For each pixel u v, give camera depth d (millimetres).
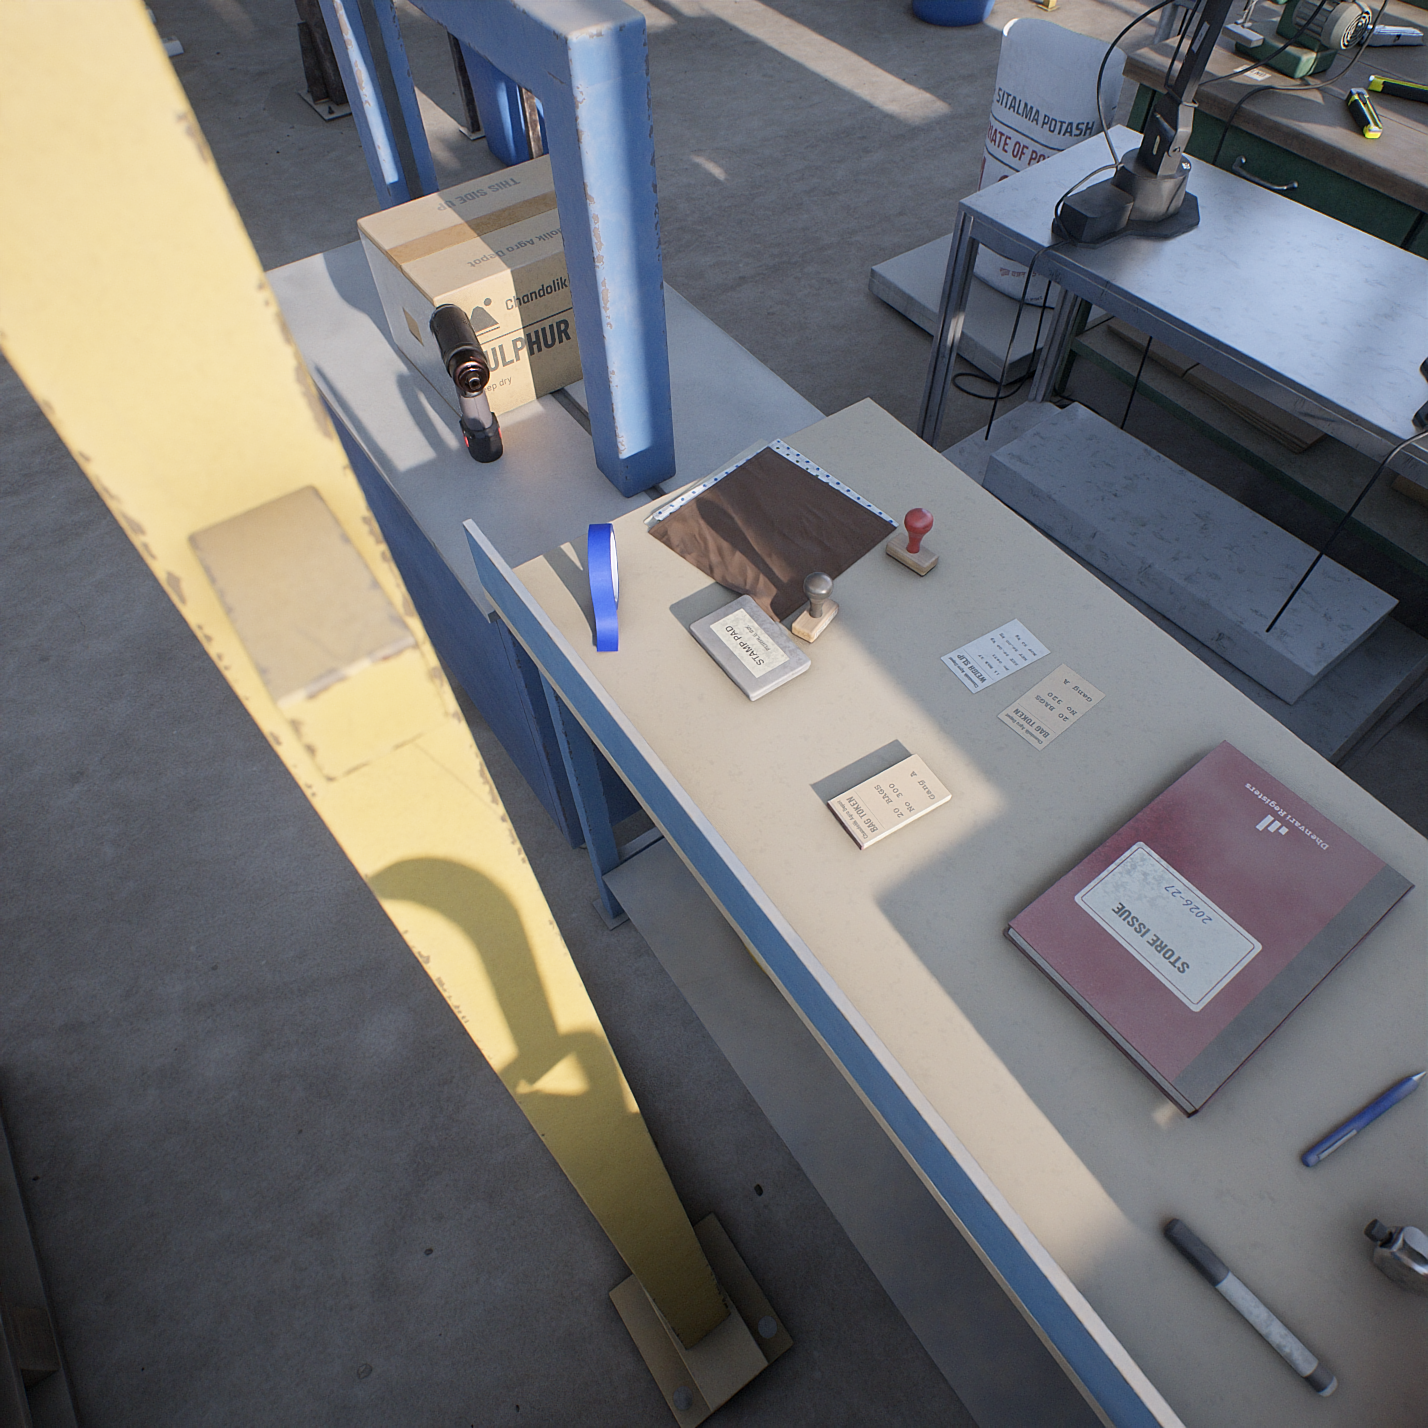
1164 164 1724
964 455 2421
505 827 539
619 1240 995
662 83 3983
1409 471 1466
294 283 1747
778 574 1152
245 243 312
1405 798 2011
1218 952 855
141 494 336
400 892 521
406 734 353
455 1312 1516
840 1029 781
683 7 4428
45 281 288
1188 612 2050
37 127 268
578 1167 841
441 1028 1771
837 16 4340
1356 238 1759
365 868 497
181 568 358
